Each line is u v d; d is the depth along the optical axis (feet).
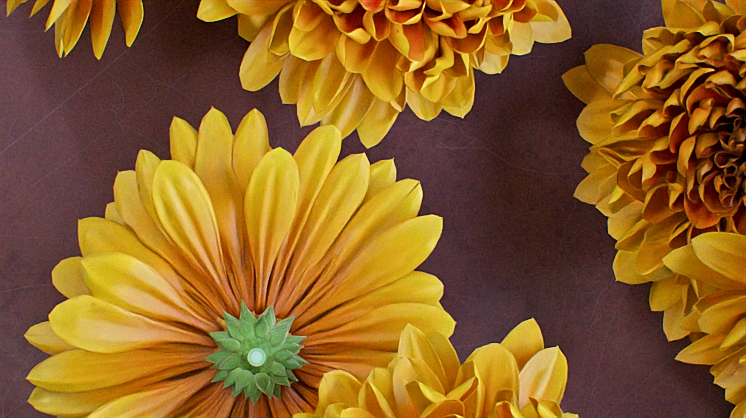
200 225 1.529
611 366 1.642
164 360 1.553
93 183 1.659
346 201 1.540
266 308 1.551
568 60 1.682
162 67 1.676
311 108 1.550
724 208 1.553
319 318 1.555
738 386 1.513
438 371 1.514
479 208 1.661
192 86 1.674
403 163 1.666
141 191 1.559
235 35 1.681
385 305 1.546
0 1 1.683
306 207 1.542
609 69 1.620
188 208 1.523
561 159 1.669
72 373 1.546
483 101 1.676
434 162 1.667
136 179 1.563
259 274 1.542
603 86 1.619
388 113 1.579
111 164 1.662
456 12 1.517
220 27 1.682
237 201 1.543
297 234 1.547
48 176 1.660
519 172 1.667
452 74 1.537
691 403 1.639
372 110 1.577
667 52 1.533
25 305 1.643
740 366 1.507
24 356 1.636
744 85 1.528
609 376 1.641
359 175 1.539
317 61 1.552
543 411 1.467
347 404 1.497
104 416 1.524
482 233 1.658
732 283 1.486
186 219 1.527
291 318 1.544
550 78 1.680
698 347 1.519
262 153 1.556
